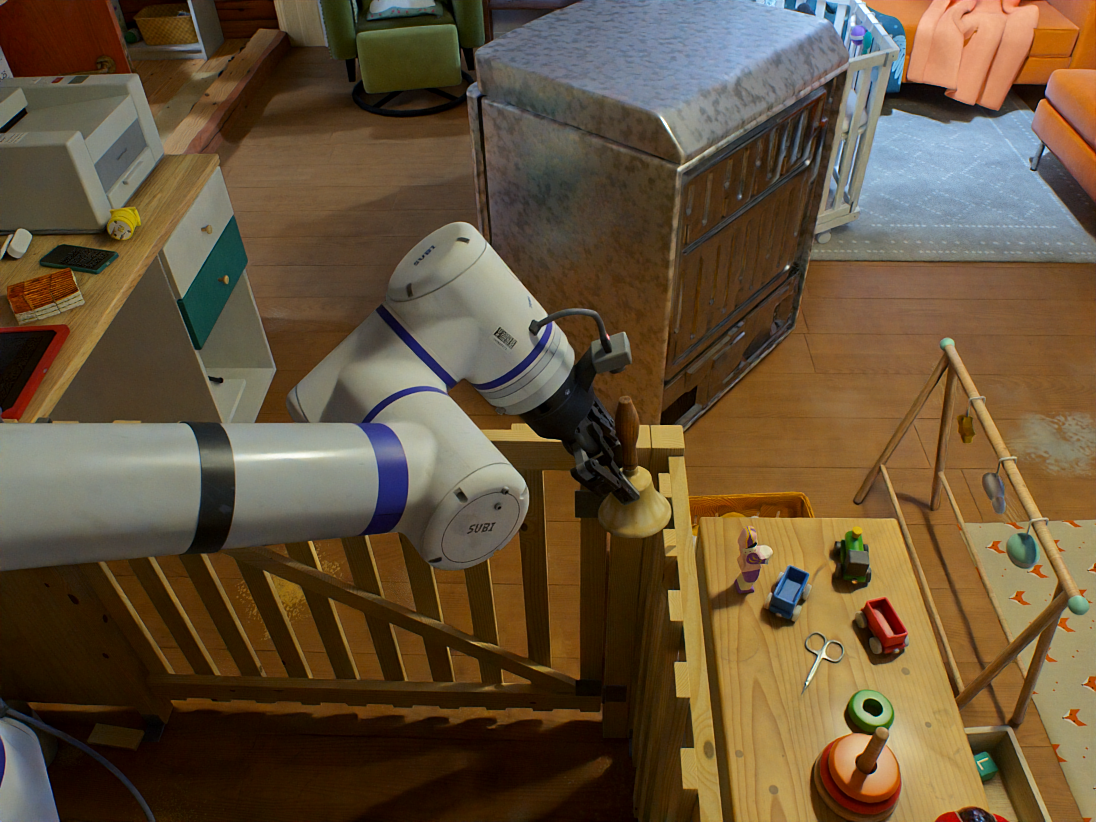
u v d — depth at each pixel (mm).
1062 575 1396
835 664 1081
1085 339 2652
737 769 985
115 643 1578
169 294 1919
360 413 702
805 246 2466
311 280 2985
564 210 1976
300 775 1693
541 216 2043
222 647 1912
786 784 970
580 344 2208
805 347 2651
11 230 1826
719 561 1205
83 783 1684
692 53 1898
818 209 2363
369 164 3622
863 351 2631
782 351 2639
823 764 955
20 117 1934
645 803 1308
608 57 1890
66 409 2184
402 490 625
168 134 3857
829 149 2250
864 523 1248
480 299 736
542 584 1432
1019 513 2143
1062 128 3138
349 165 3620
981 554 2049
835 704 1041
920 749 995
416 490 633
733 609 1146
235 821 1627
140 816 1635
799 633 1116
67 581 1428
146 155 1993
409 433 651
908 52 3644
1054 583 1981
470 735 1749
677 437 1164
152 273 1881
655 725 1132
